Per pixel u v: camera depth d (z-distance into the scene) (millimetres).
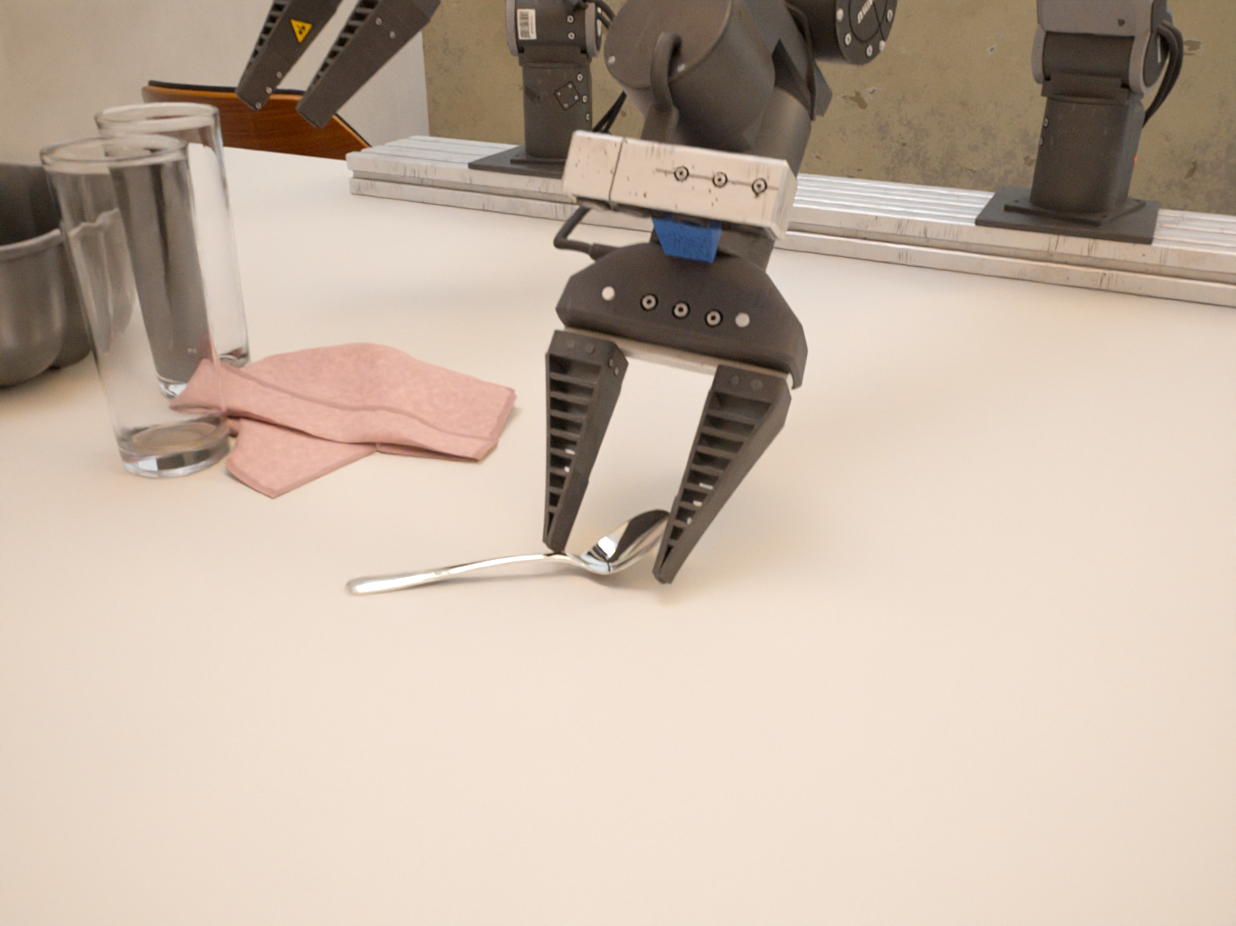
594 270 476
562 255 905
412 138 1168
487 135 4312
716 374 454
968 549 484
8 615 437
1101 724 379
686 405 627
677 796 348
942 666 408
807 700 390
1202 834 334
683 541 440
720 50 422
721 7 422
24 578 462
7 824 337
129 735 373
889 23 509
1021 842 331
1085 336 731
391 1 579
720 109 442
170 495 528
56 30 1799
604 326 475
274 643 421
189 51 2044
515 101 4193
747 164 407
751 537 493
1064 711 385
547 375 475
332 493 530
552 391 473
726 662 410
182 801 345
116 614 438
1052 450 574
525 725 378
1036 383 657
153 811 342
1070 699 391
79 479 543
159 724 378
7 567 470
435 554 480
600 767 360
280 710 385
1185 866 322
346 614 438
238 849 328
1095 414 616
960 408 623
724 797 347
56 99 1824
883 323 754
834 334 734
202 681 400
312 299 800
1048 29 798
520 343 718
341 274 856
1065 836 333
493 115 4262
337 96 596
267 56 652
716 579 462
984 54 3370
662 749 367
